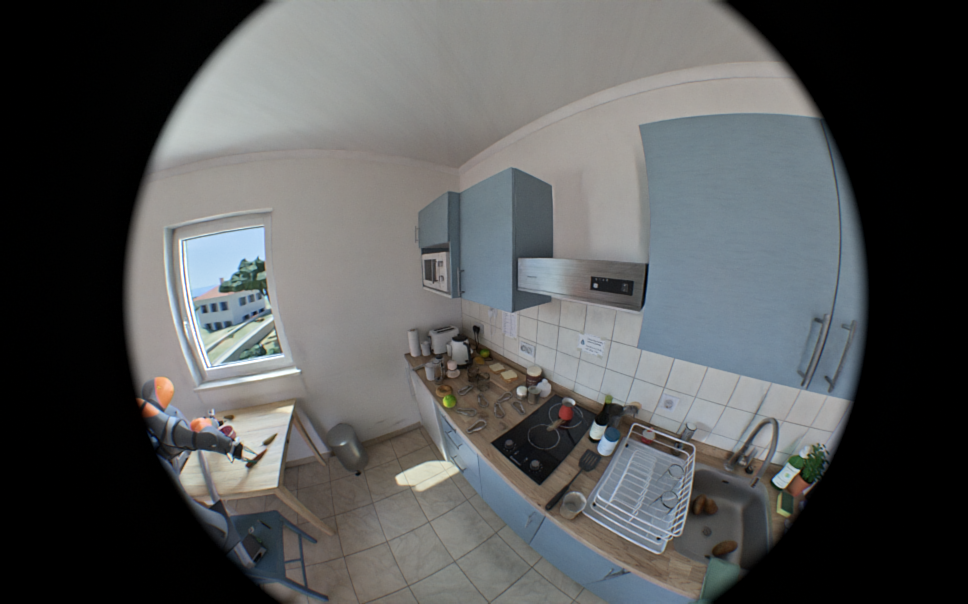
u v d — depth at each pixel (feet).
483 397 3.348
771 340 0.538
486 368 4.336
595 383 2.878
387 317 4.563
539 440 2.338
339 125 2.113
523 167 3.420
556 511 1.279
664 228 1.185
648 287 1.373
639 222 2.079
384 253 4.285
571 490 1.509
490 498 2.646
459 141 3.555
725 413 1.216
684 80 0.879
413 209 4.562
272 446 1.519
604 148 2.168
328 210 3.182
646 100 1.427
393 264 4.485
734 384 1.184
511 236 2.576
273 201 2.247
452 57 1.344
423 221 4.402
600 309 2.729
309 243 3.035
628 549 0.649
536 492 1.550
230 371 1.847
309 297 3.198
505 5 0.632
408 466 3.913
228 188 1.363
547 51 1.230
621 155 2.014
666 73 0.961
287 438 2.027
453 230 3.529
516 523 2.069
